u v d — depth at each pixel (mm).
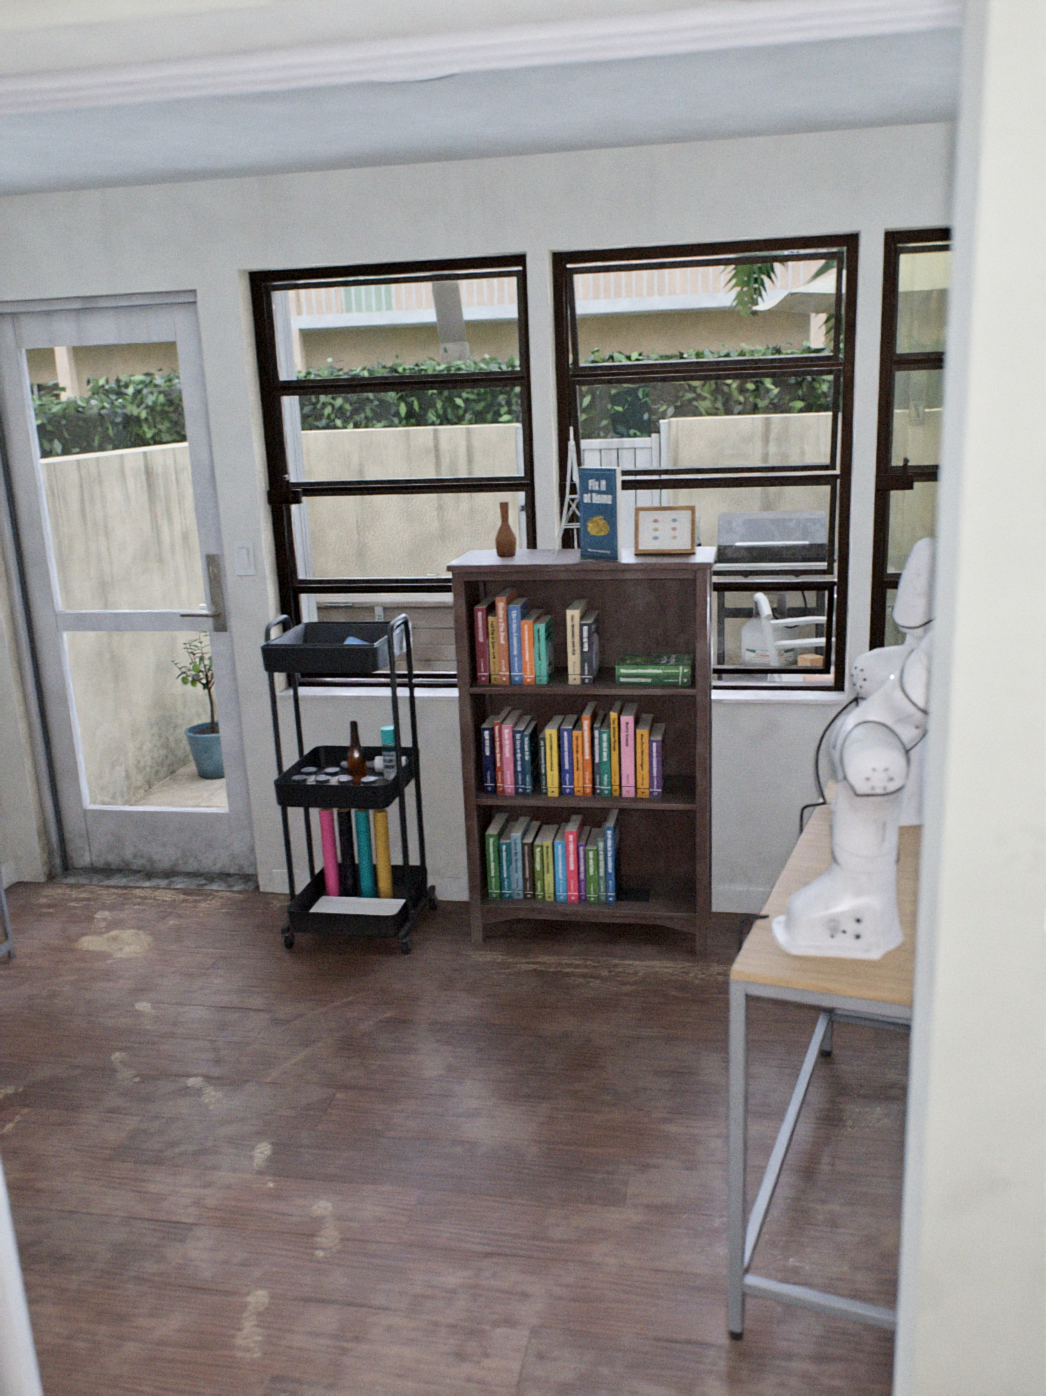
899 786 1929
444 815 4097
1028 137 1068
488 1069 3128
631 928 3900
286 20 1214
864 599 3643
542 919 3993
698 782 3541
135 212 3745
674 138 3333
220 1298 2370
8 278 3879
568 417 3748
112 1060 3245
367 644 3535
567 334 3682
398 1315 2308
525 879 3793
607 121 3081
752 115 3081
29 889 4416
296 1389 2146
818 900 2074
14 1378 1951
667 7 1223
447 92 2711
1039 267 1094
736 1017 2038
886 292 3487
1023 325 1109
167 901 4260
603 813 3935
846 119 3177
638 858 3954
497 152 3428
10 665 4264
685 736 3814
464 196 3549
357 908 3941
